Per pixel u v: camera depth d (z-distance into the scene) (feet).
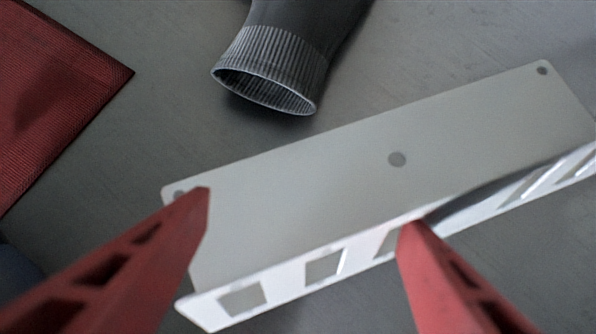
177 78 0.918
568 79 0.957
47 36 0.932
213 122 0.888
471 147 0.539
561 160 0.400
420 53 0.963
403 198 0.504
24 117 0.870
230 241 0.475
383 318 0.776
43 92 0.890
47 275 0.776
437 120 0.559
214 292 0.312
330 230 0.483
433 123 0.556
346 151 0.534
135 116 0.885
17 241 0.793
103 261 0.233
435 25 0.989
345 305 0.780
